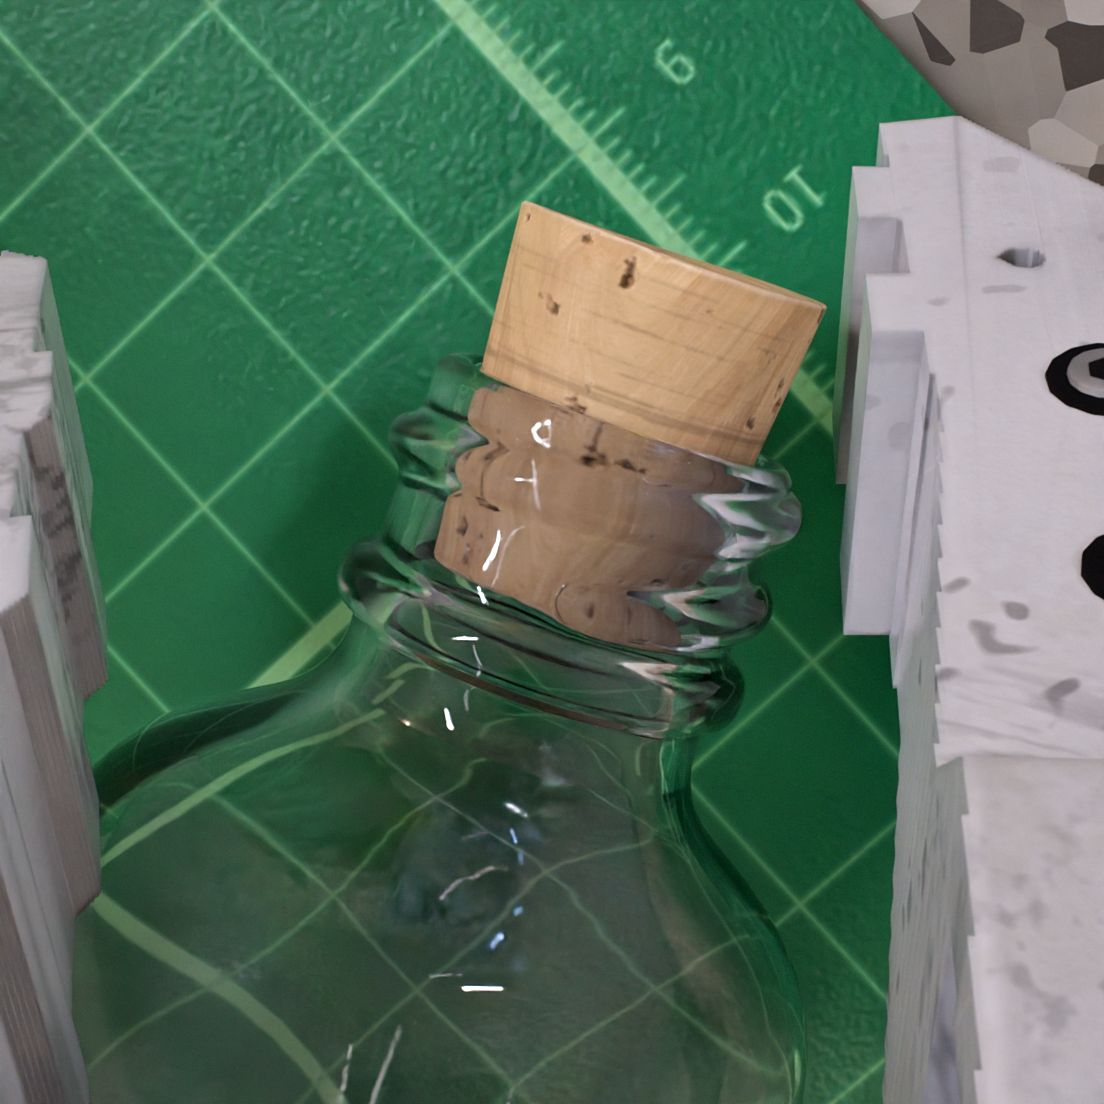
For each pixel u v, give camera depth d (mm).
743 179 127
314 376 131
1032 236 106
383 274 130
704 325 102
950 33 128
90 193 131
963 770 65
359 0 128
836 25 126
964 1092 61
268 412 132
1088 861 62
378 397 131
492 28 128
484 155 129
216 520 133
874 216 107
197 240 131
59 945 95
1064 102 128
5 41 131
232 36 129
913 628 103
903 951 89
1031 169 111
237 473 133
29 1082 85
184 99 130
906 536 105
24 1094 84
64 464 101
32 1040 84
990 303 101
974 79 128
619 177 128
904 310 101
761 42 126
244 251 131
